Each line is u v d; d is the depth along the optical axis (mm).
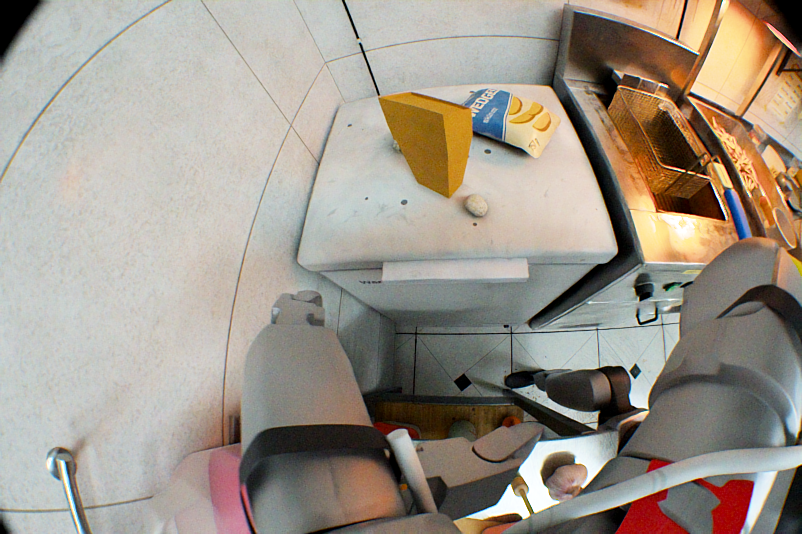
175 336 232
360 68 555
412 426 793
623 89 360
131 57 97
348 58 520
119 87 104
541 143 398
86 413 100
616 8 235
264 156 381
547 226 382
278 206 434
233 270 335
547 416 454
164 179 204
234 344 331
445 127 267
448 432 793
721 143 258
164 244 217
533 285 540
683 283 372
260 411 53
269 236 415
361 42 473
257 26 268
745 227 168
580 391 453
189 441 221
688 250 281
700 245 275
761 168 219
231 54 244
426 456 79
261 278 397
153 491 144
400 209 447
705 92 293
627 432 320
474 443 90
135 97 130
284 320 102
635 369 940
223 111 270
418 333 1235
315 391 64
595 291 479
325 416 59
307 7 352
